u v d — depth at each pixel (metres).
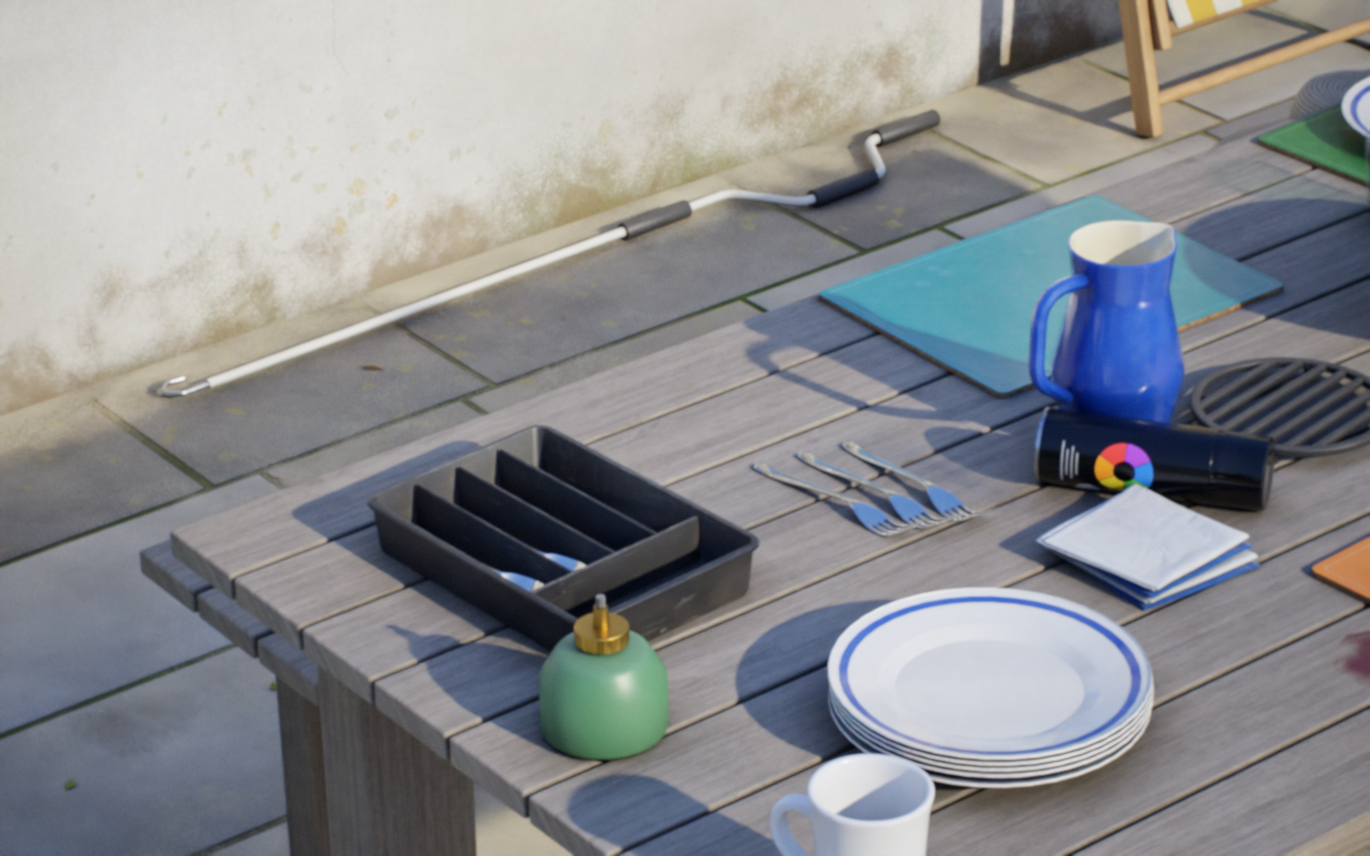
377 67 5.153
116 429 4.938
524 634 3.024
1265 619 3.026
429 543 3.081
